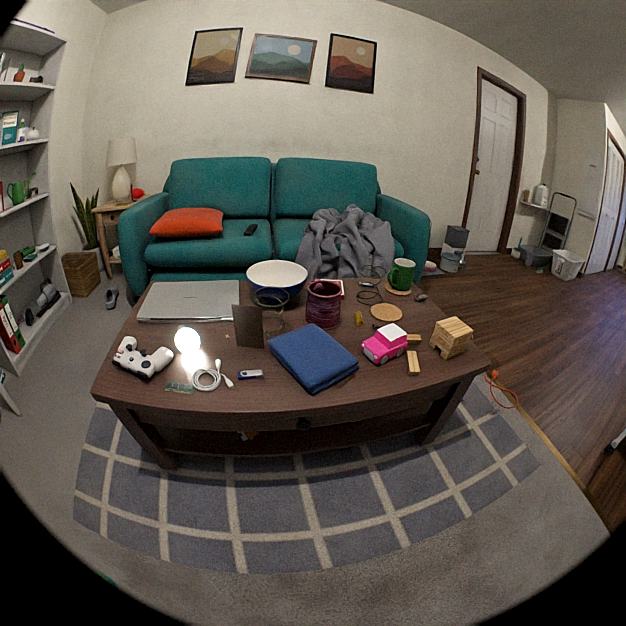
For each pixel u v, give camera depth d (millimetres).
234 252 1284
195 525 358
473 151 2298
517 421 770
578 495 276
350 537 412
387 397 501
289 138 1906
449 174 2340
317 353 567
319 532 427
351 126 1977
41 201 841
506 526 328
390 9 1584
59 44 450
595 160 1911
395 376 555
